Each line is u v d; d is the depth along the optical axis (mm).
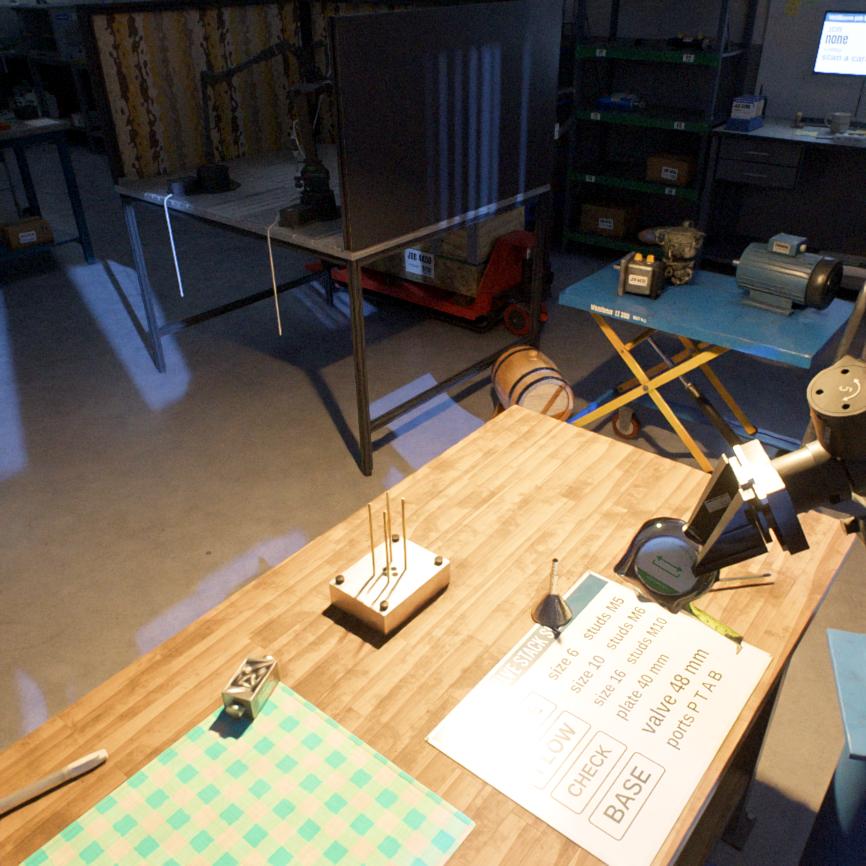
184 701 1120
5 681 2268
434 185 2840
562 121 5497
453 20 2644
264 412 3586
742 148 4270
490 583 1321
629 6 4902
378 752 1044
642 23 4895
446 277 4244
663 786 994
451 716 1090
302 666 1173
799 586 1305
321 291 4869
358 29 2359
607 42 4938
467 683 1141
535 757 1032
